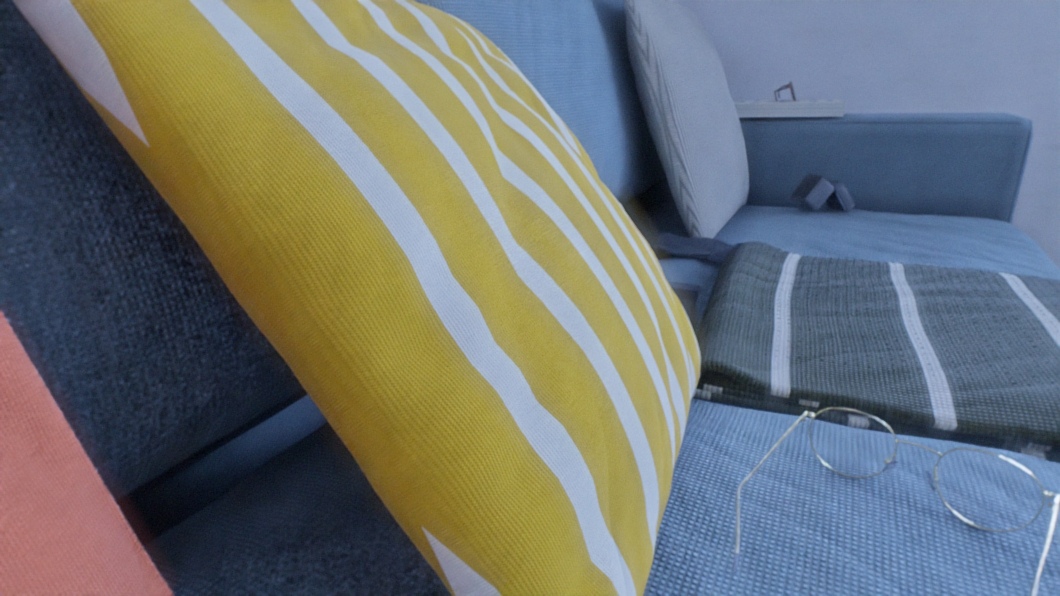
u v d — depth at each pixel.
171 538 0.380
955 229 1.013
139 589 0.205
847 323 0.612
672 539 0.358
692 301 0.718
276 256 0.237
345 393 0.242
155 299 0.317
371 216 0.248
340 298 0.240
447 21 0.440
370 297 0.242
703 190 0.951
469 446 0.243
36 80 0.280
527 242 0.309
